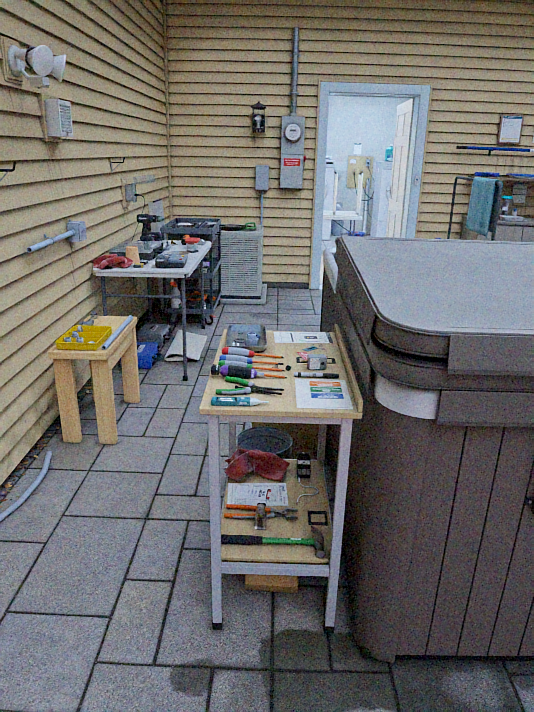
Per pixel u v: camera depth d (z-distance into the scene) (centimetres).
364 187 1016.3
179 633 172.8
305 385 159.8
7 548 207.4
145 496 242.0
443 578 151.7
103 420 279.4
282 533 179.0
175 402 333.3
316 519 186.3
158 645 168.6
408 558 148.5
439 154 566.6
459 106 549.1
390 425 138.7
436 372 126.6
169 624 176.1
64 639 169.0
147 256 364.1
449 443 136.5
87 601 184.1
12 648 165.0
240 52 536.1
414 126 565.5
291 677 158.8
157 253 376.2
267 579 185.9
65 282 304.8
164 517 228.4
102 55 349.8
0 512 228.0
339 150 995.8
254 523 183.6
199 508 234.8
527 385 127.3
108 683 155.2
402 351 128.1
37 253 267.5
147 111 479.8
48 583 191.2
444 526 145.4
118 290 410.1
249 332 187.0
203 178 580.0
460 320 130.0
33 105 255.4
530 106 547.6
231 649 167.6
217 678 157.9
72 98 302.6
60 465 263.7
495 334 122.9
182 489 247.8
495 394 127.7
